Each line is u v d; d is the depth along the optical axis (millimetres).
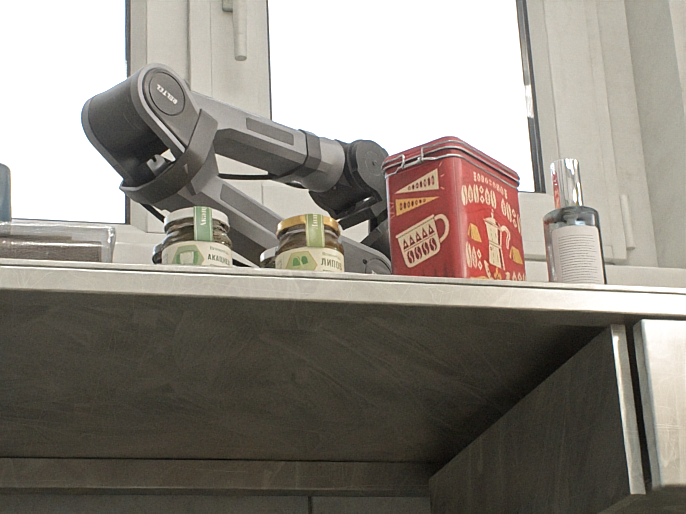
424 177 1333
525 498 1352
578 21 2057
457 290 1150
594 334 1274
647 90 2020
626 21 2095
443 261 1297
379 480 1611
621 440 1166
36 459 1537
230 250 1214
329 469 1603
